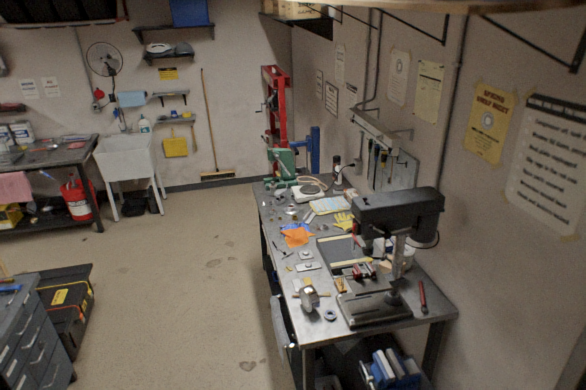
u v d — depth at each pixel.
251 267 3.499
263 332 2.834
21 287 2.050
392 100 2.145
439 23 1.634
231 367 2.586
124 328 2.930
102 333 2.894
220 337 2.812
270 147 2.766
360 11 2.407
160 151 4.612
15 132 3.735
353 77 2.666
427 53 1.755
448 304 1.823
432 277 1.989
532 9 0.826
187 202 4.656
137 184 4.749
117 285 3.369
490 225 1.497
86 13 3.282
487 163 1.465
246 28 4.170
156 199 4.389
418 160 1.956
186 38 4.091
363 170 2.711
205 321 2.955
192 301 3.152
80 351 2.751
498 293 1.504
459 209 1.680
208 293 3.225
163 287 3.319
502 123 1.357
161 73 4.199
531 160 1.252
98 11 3.281
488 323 1.590
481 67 1.423
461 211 1.668
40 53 3.864
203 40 4.135
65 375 2.336
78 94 4.123
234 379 2.506
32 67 3.907
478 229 1.572
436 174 1.779
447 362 1.958
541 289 1.285
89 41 3.909
